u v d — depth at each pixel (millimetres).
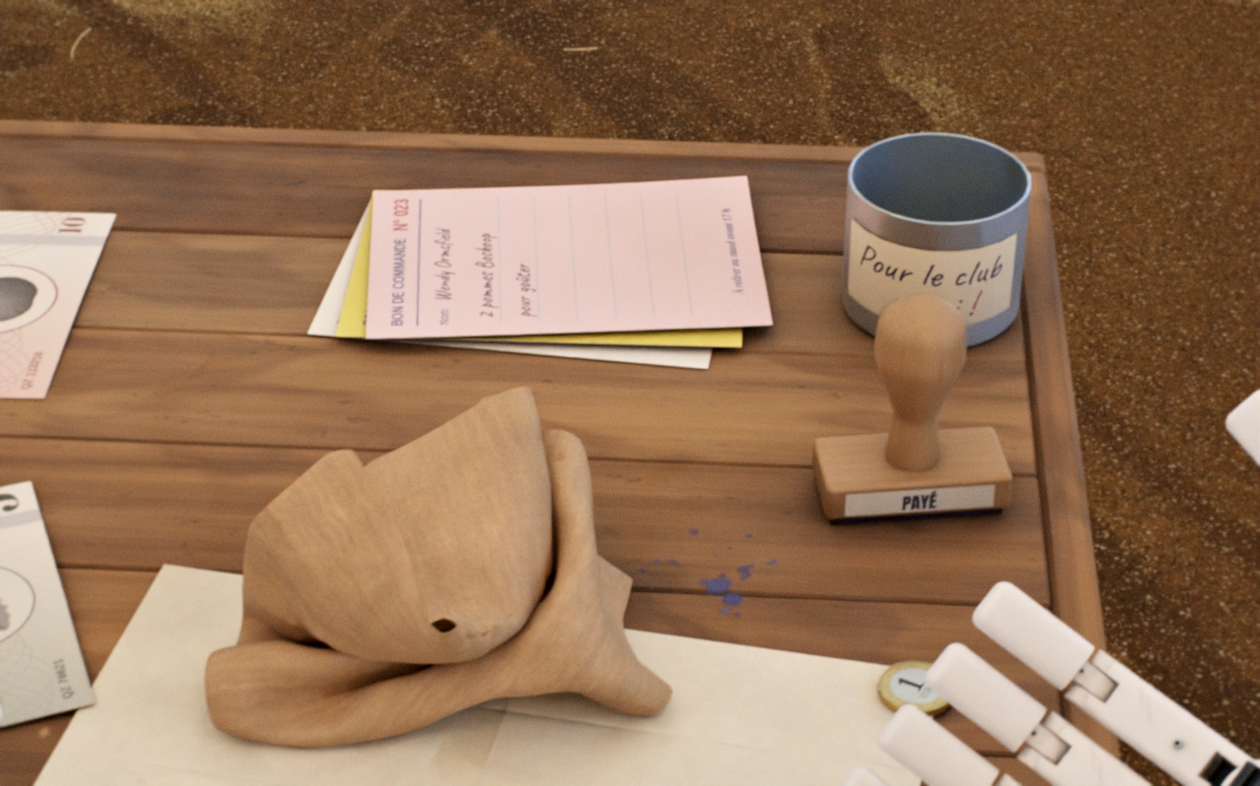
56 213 1011
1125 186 2520
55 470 873
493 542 756
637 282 960
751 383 916
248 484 867
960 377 919
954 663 651
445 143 1058
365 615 729
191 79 2703
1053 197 2502
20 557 831
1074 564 831
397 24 2807
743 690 780
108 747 759
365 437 889
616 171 1039
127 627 804
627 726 767
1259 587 2011
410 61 2736
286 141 1059
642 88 2686
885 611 812
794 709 773
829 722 768
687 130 2612
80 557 834
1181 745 634
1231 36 2783
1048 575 830
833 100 2664
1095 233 2447
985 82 2697
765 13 2828
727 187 1015
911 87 2688
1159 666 1934
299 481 737
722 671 787
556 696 778
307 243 995
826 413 901
